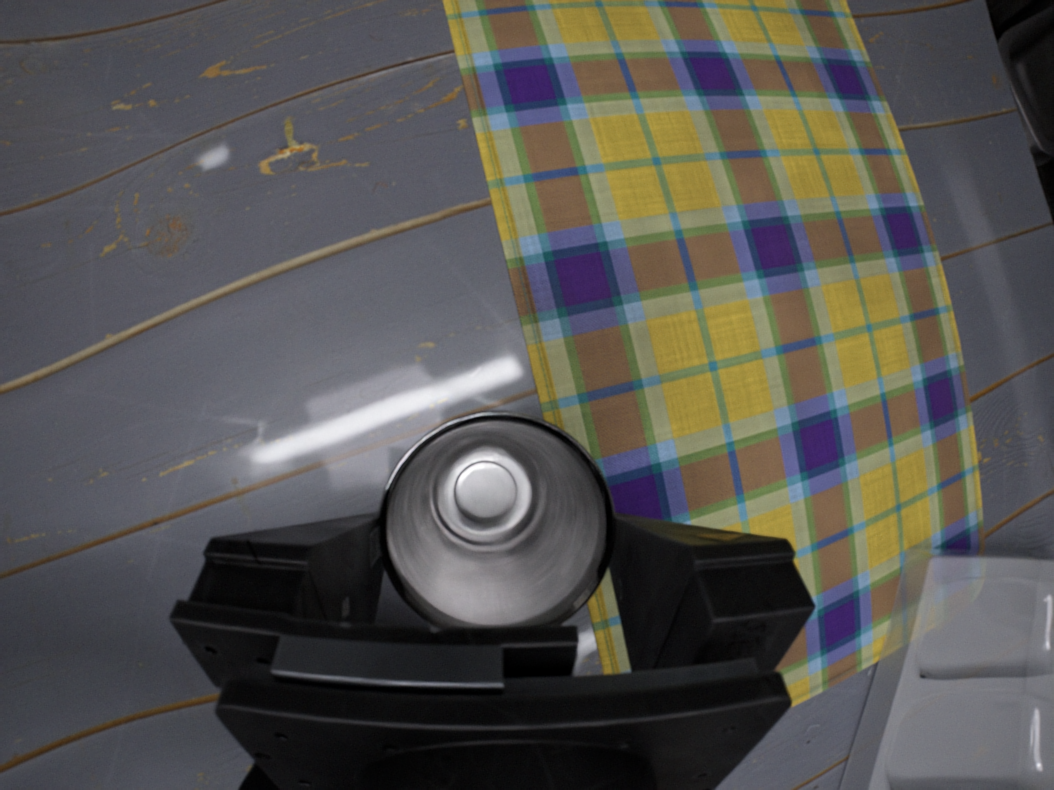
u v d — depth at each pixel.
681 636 0.115
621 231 0.281
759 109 0.296
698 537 0.126
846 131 0.305
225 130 0.256
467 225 0.273
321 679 0.080
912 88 0.322
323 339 0.262
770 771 0.291
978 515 0.315
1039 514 0.330
